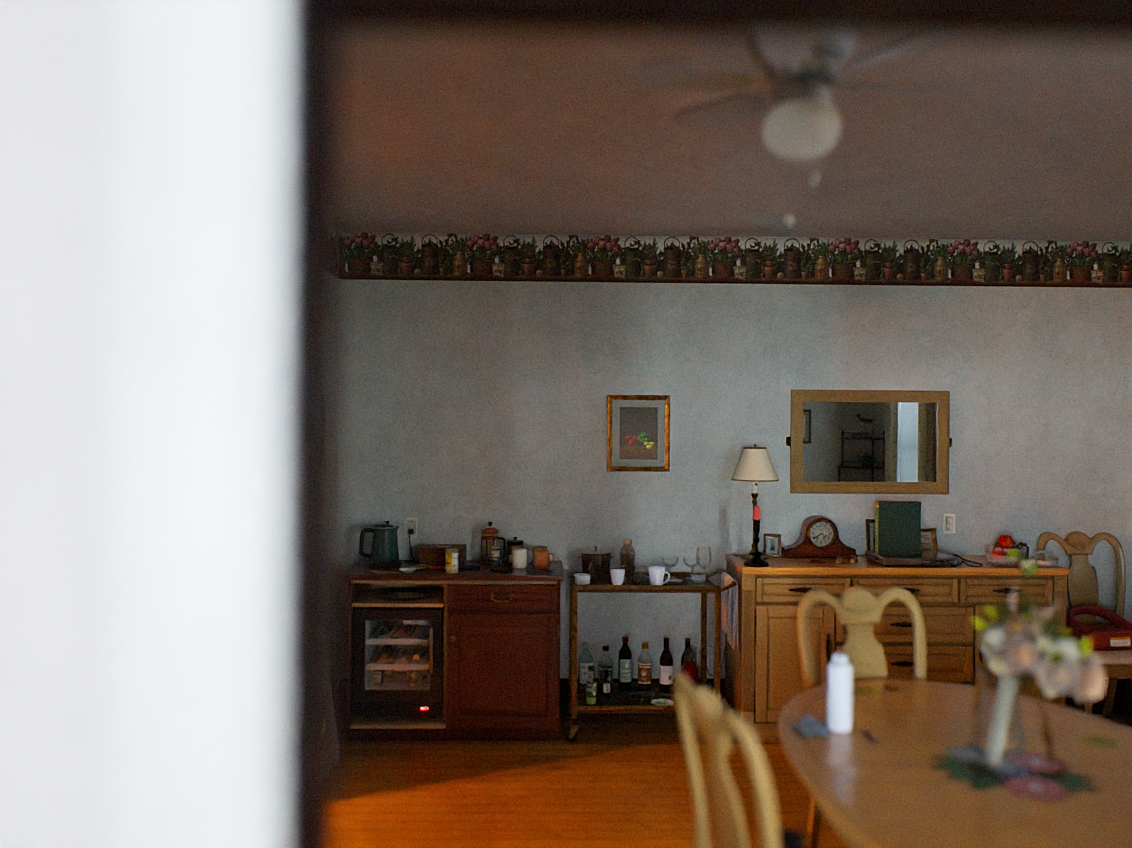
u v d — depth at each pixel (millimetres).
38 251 646
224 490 630
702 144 3500
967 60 2674
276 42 635
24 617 646
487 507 5196
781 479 5232
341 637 5179
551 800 4000
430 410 5189
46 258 646
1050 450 5265
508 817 3825
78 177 647
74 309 647
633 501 5214
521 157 3690
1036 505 5263
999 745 2392
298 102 663
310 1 694
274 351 635
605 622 5211
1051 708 2923
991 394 5257
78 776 647
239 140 630
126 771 626
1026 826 2062
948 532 5247
